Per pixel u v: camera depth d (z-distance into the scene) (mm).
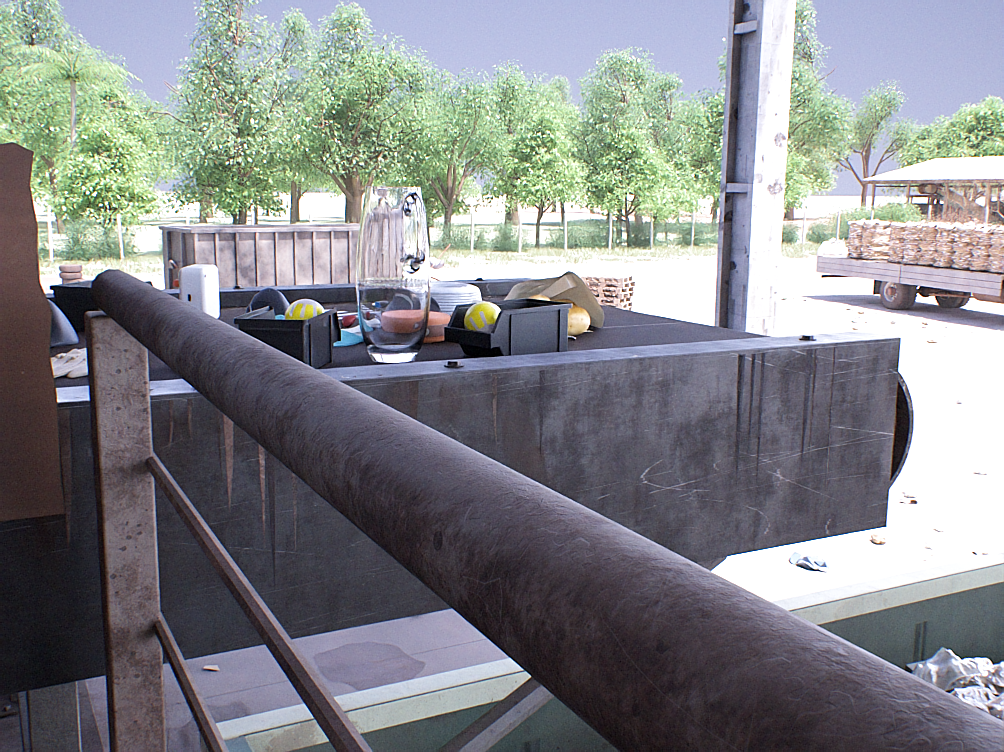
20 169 1021
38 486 1075
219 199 48575
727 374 1488
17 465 1062
